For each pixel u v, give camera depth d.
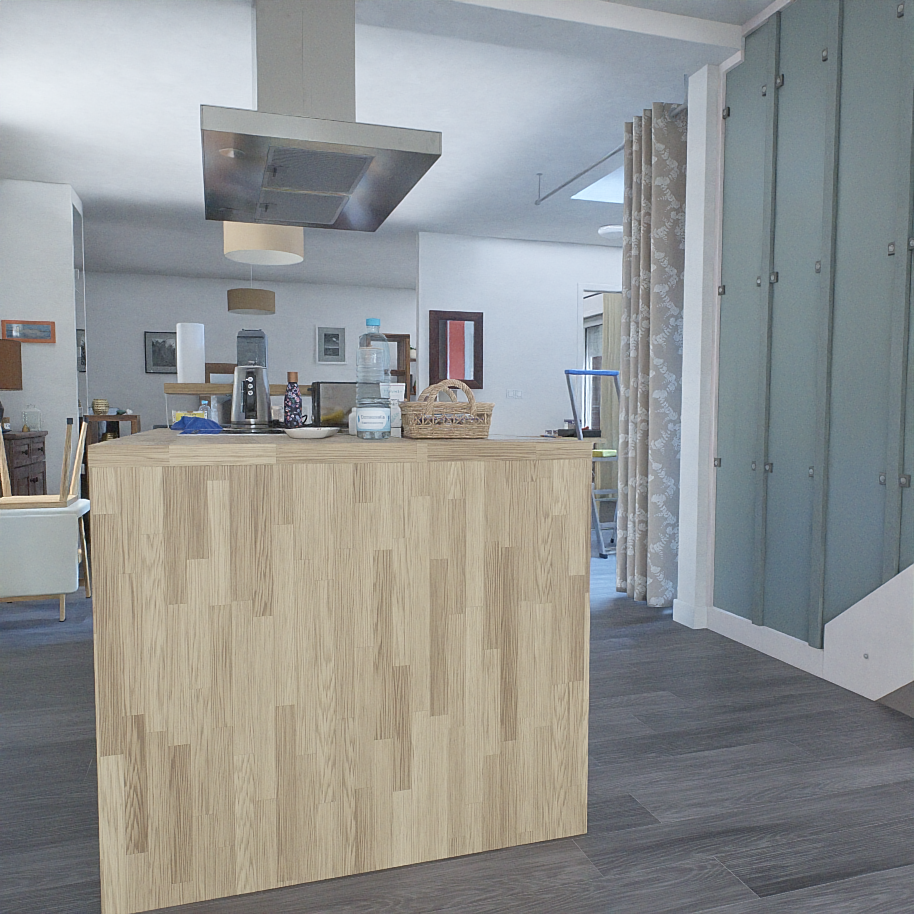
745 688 2.706
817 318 2.825
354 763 1.591
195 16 3.110
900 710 2.494
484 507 1.641
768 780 2.025
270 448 1.501
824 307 2.770
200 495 1.468
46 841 1.727
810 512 2.875
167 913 1.479
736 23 3.155
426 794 1.643
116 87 3.788
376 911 1.487
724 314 3.339
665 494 3.704
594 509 5.232
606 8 2.993
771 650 3.068
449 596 1.630
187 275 8.922
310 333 9.471
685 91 3.540
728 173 3.297
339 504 1.548
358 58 3.473
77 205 5.646
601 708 2.519
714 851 1.694
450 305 6.880
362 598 1.574
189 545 1.468
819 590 2.818
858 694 2.651
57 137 4.476
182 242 7.207
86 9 3.058
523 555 1.675
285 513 1.517
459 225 6.533
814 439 2.849
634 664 2.964
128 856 1.470
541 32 3.041
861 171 2.622
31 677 2.801
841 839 1.744
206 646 1.489
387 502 1.577
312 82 2.217
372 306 9.678
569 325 7.236
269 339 9.330
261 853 1.546
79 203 5.733
